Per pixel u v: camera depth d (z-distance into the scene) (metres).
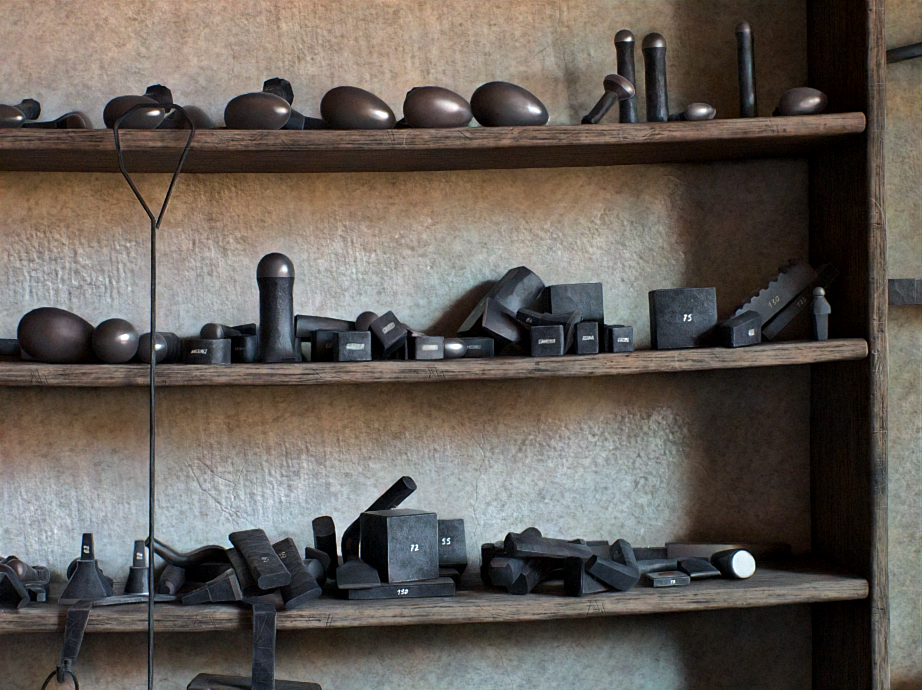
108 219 2.120
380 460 2.144
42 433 2.114
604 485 2.164
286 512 2.136
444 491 2.150
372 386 2.143
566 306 2.070
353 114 1.931
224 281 2.130
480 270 2.153
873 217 1.928
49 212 2.115
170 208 2.126
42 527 2.114
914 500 2.193
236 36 2.132
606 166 2.165
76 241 2.118
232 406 2.131
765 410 2.179
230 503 2.131
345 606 1.895
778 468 2.180
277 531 2.135
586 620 2.163
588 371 1.905
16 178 2.112
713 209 2.174
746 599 1.920
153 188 2.124
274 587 1.935
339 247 2.141
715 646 2.174
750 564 1.986
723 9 2.175
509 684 2.156
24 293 2.113
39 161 1.985
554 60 2.160
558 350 1.921
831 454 2.078
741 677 2.177
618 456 2.166
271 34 2.135
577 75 2.162
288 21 2.136
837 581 1.934
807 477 2.183
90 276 2.119
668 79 2.170
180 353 2.083
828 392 2.089
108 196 2.120
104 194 2.120
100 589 1.918
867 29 1.929
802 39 2.183
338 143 1.886
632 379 2.167
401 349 1.998
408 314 2.147
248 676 2.132
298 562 1.951
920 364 2.193
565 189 2.161
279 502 2.135
